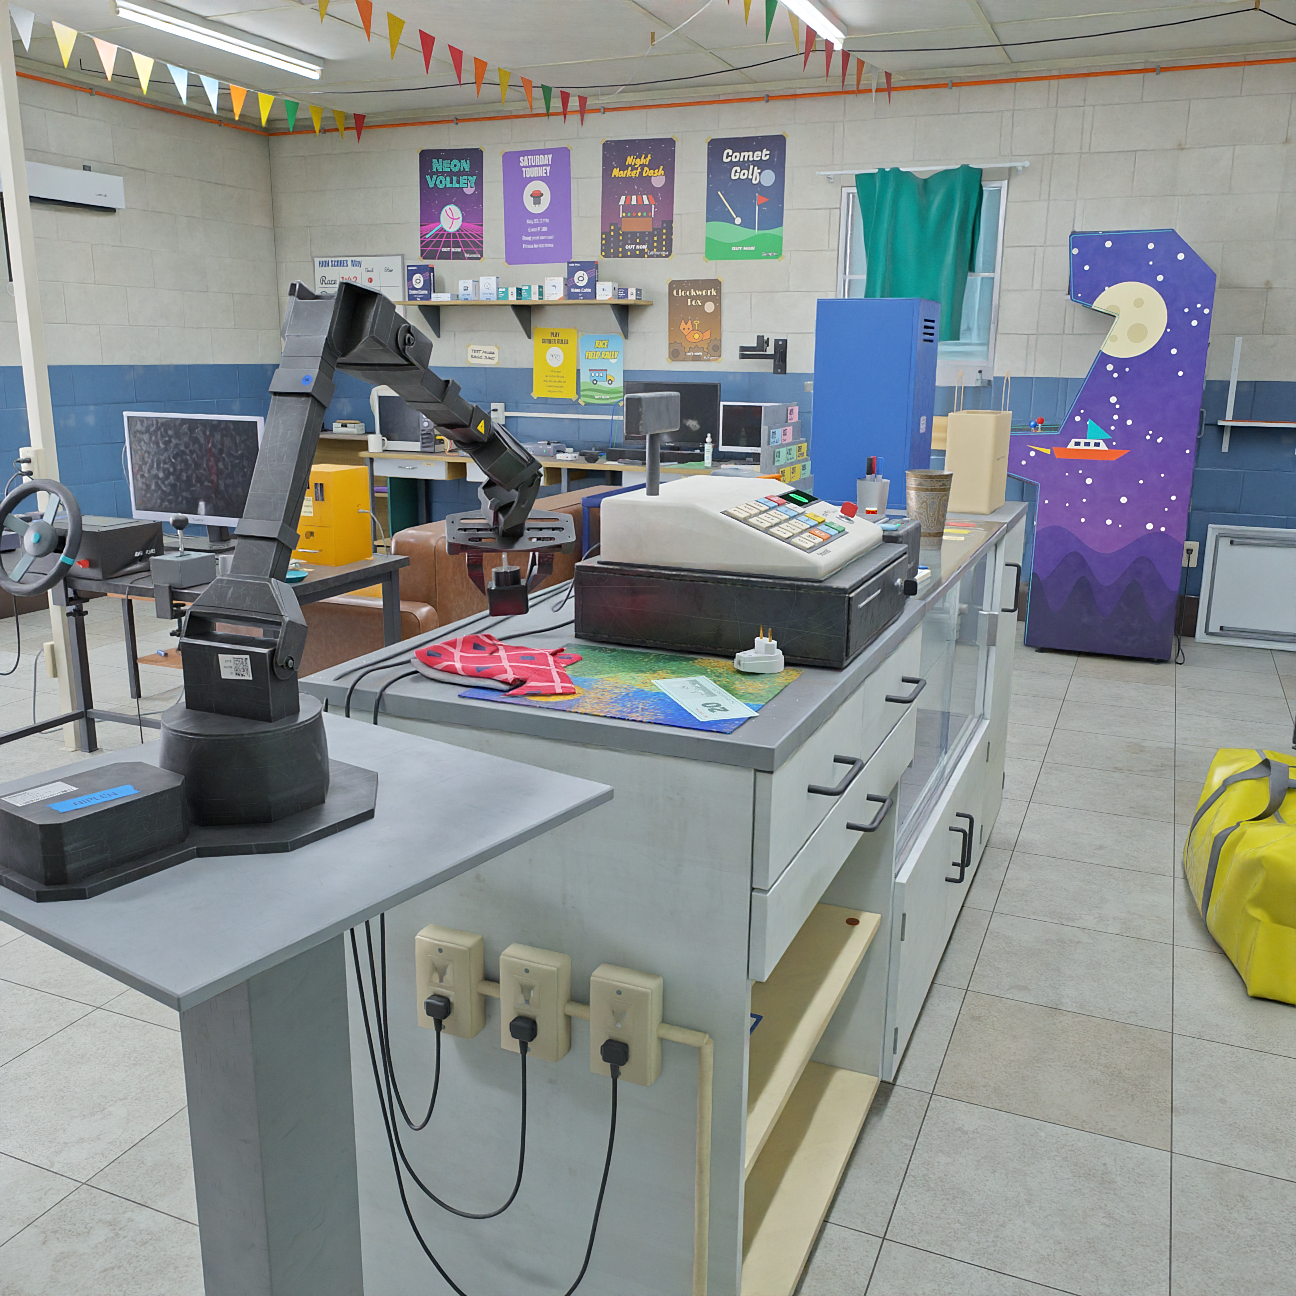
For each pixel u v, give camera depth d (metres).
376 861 0.884
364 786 1.009
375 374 1.091
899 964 2.019
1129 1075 2.240
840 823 1.482
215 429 3.304
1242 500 5.533
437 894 1.376
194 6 4.733
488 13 4.786
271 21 4.939
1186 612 5.732
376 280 7.068
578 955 1.316
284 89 6.213
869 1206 1.888
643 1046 1.264
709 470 5.868
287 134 7.087
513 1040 1.332
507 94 6.304
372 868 0.872
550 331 6.710
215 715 0.954
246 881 0.848
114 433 6.353
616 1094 1.278
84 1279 1.723
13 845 0.833
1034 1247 1.805
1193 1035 2.374
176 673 4.913
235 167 6.948
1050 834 3.362
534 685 1.340
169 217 6.539
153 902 0.815
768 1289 1.590
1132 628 5.199
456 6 4.693
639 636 1.537
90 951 0.749
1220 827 2.740
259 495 0.972
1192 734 4.266
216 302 6.924
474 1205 1.459
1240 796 2.823
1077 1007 2.471
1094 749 4.092
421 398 1.145
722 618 1.486
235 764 0.914
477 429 1.203
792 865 1.287
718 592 1.480
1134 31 4.946
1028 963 2.648
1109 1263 1.775
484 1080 1.409
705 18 4.823
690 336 6.396
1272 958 2.477
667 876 1.249
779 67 5.640
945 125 5.682
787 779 1.231
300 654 0.949
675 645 1.519
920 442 3.015
